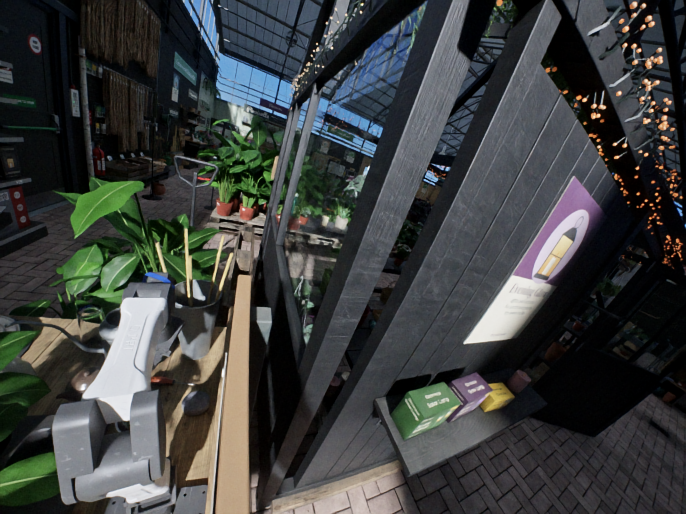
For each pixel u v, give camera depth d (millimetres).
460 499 1226
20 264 1583
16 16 1589
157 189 3974
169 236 1394
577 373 1777
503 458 1559
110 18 2577
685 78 2359
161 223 1262
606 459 1805
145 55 3639
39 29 1829
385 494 1154
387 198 341
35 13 1742
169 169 5224
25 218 1768
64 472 173
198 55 6476
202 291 738
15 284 1420
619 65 361
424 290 501
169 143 5941
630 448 2021
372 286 424
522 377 934
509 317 765
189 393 604
